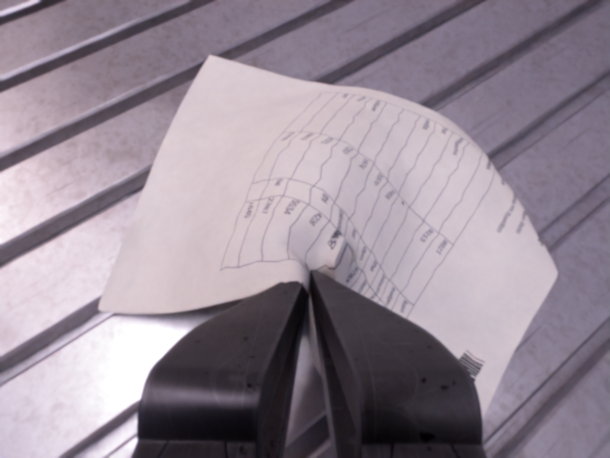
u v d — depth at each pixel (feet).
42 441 0.517
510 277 0.616
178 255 0.563
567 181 0.722
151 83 0.758
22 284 0.594
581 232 0.683
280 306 0.346
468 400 0.224
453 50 0.835
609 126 0.778
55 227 0.654
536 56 0.842
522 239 0.629
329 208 0.489
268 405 0.254
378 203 0.559
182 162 0.670
